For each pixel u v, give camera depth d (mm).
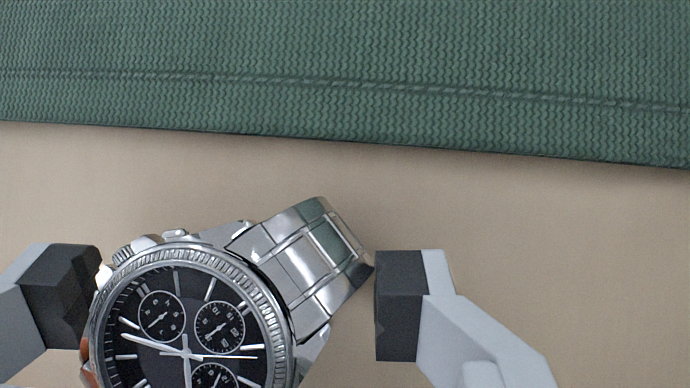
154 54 134
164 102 133
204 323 90
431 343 89
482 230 127
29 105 138
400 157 130
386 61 126
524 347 74
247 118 129
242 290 85
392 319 91
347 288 95
